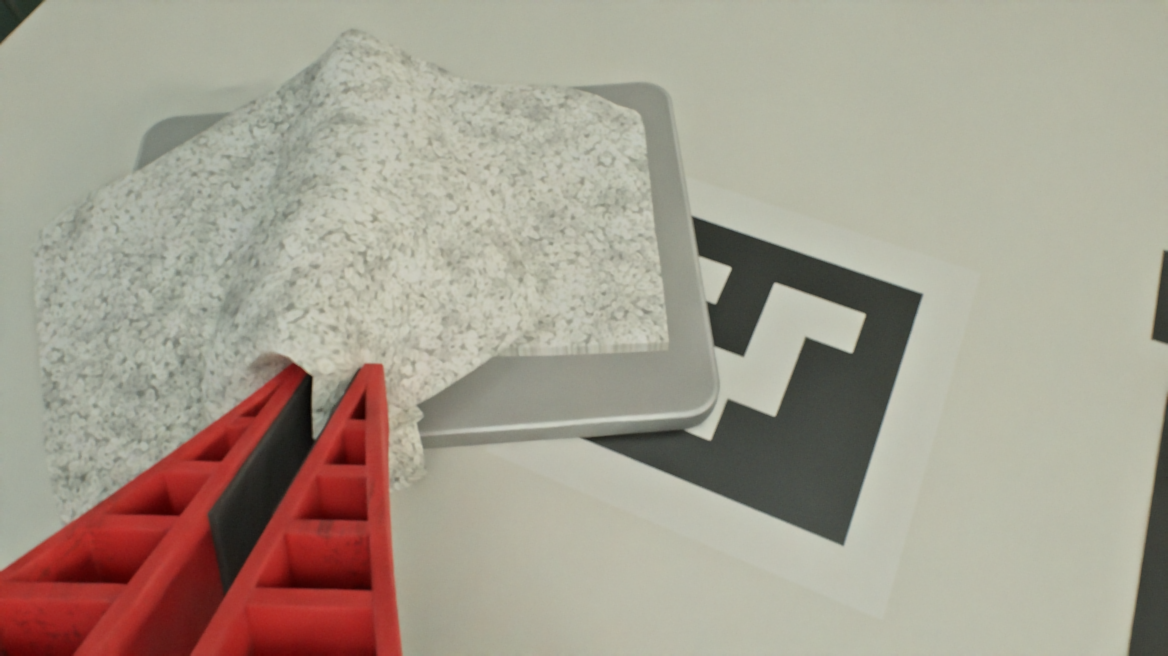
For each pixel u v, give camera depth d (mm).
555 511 210
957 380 223
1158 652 190
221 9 299
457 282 200
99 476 203
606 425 210
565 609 199
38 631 114
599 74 279
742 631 195
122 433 206
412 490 214
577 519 209
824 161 259
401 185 199
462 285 201
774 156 260
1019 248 242
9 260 251
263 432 153
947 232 245
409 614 200
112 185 235
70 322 221
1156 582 197
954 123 264
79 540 125
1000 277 237
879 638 194
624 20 290
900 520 206
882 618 195
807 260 242
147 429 207
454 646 196
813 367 226
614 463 215
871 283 237
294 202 191
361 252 185
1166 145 257
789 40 283
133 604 110
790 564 202
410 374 191
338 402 165
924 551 203
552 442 218
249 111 243
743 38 284
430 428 209
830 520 206
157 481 139
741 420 219
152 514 139
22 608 112
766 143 263
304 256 180
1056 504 207
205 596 131
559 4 295
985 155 258
